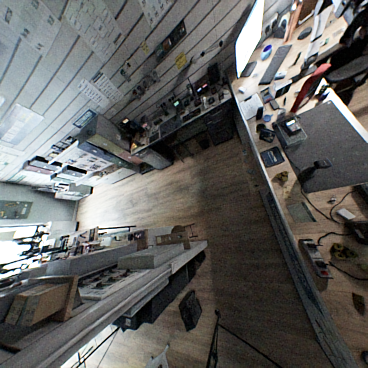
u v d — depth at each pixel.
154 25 1.218
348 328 0.730
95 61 1.384
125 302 0.594
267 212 1.609
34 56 1.337
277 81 1.251
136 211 2.955
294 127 0.965
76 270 0.926
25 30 1.205
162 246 1.358
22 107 1.732
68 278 0.525
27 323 0.436
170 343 1.886
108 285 0.685
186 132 2.510
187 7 1.164
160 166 2.660
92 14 1.144
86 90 1.609
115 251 1.202
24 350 0.393
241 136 1.916
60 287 0.490
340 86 1.682
